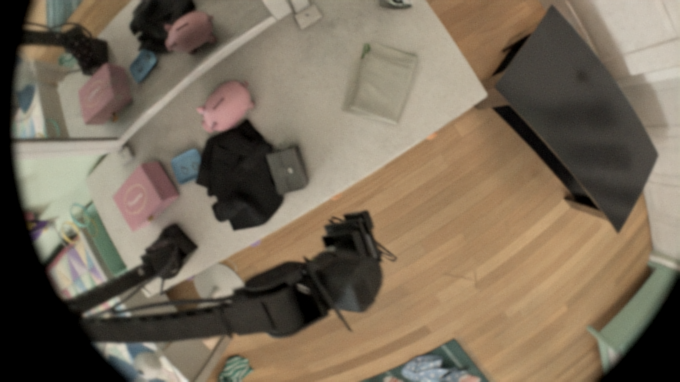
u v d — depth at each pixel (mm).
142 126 765
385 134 766
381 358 1518
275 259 1541
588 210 1321
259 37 774
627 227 1545
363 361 1517
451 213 1552
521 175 1559
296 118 767
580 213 1551
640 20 912
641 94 1289
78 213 996
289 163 691
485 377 1503
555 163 1447
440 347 1516
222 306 316
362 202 1553
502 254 1543
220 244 755
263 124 766
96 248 1018
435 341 1523
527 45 1092
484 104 1422
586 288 1531
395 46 773
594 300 1526
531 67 1089
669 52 809
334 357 1518
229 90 668
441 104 769
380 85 761
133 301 1041
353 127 766
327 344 1521
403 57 767
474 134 1566
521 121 1454
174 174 761
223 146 732
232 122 691
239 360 1488
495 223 1550
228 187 741
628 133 1081
